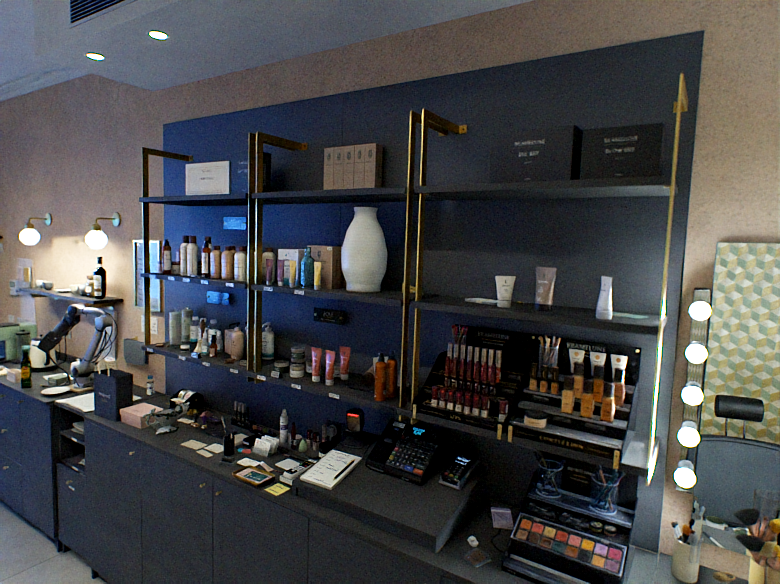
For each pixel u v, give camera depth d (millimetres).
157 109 2861
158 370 3013
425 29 1902
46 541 2976
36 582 2625
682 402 1508
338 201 2070
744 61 1376
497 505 1812
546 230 1679
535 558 1444
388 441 1897
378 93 2011
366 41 2051
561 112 1629
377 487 1762
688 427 1445
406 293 1697
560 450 1419
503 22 1736
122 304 3189
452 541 1583
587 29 1590
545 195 1574
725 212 1420
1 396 3084
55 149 3548
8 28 2765
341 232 2158
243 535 1931
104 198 3230
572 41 1616
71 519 2754
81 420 2896
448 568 1450
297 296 2322
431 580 1472
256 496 1876
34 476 2945
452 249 1873
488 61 1774
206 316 2699
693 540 1399
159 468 2220
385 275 2046
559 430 1469
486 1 1692
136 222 3046
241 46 2158
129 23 1960
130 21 1942
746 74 1375
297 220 2294
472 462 1794
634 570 1468
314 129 2205
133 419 2446
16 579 2643
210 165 2325
